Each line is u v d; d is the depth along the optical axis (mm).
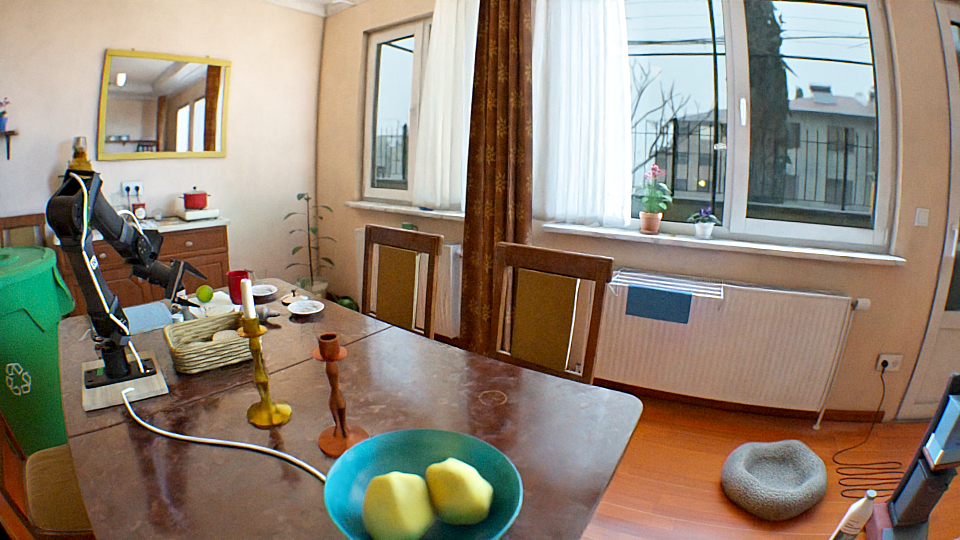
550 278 1211
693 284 1701
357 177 2988
